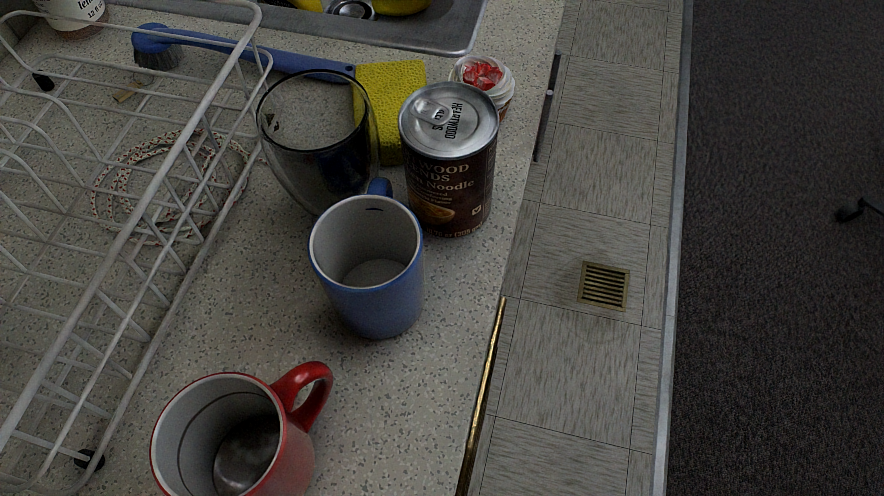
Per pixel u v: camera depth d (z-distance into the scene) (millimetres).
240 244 511
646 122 1761
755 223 1574
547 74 612
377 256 490
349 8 925
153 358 459
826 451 1271
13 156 445
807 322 1426
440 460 418
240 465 411
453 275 493
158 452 335
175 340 467
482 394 548
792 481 1241
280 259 503
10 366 457
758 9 2021
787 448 1276
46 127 585
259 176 549
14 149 545
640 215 1592
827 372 1362
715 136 1730
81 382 450
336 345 463
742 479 1245
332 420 433
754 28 1971
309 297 485
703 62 1889
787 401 1329
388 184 447
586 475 1255
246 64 626
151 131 579
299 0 735
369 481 411
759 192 1626
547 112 933
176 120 556
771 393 1339
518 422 1315
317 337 467
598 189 1637
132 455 422
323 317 475
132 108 596
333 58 628
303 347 462
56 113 594
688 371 1369
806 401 1328
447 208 469
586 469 1261
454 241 510
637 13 2015
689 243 1545
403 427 430
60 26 628
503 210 526
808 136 1727
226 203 504
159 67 614
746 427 1301
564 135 1738
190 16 668
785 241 1544
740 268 1505
